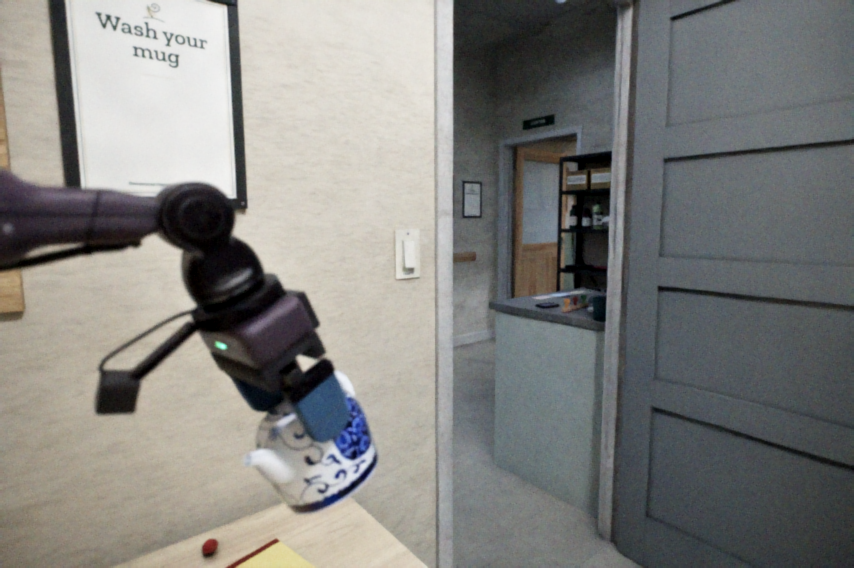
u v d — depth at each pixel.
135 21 0.744
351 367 1.047
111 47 0.728
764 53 1.376
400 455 1.153
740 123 1.423
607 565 1.784
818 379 1.336
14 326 0.690
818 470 1.352
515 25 4.278
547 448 2.243
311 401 0.363
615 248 1.798
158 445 0.821
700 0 1.481
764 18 1.370
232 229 0.348
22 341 0.697
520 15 4.069
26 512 0.717
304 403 0.358
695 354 1.585
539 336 2.231
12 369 0.693
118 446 0.784
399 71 1.059
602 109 4.051
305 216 0.951
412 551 1.203
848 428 1.284
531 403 2.300
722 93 1.466
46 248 0.705
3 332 0.684
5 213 0.269
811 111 1.293
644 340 1.702
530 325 2.269
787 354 1.388
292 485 0.391
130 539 0.807
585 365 2.047
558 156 5.458
